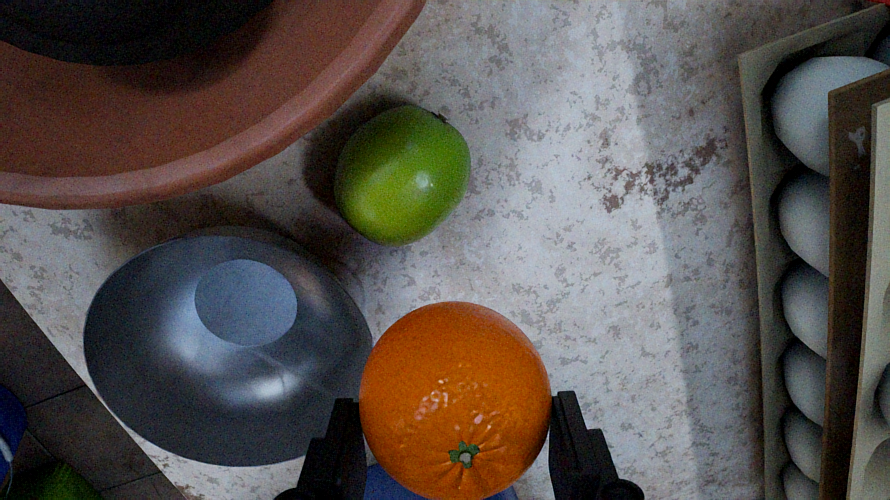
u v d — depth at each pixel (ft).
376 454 0.571
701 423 1.140
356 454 0.591
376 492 0.998
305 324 0.869
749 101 0.746
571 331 0.983
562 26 0.747
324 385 0.861
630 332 1.001
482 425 0.523
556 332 0.979
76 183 0.540
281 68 0.565
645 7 0.748
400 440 0.533
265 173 0.789
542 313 0.957
